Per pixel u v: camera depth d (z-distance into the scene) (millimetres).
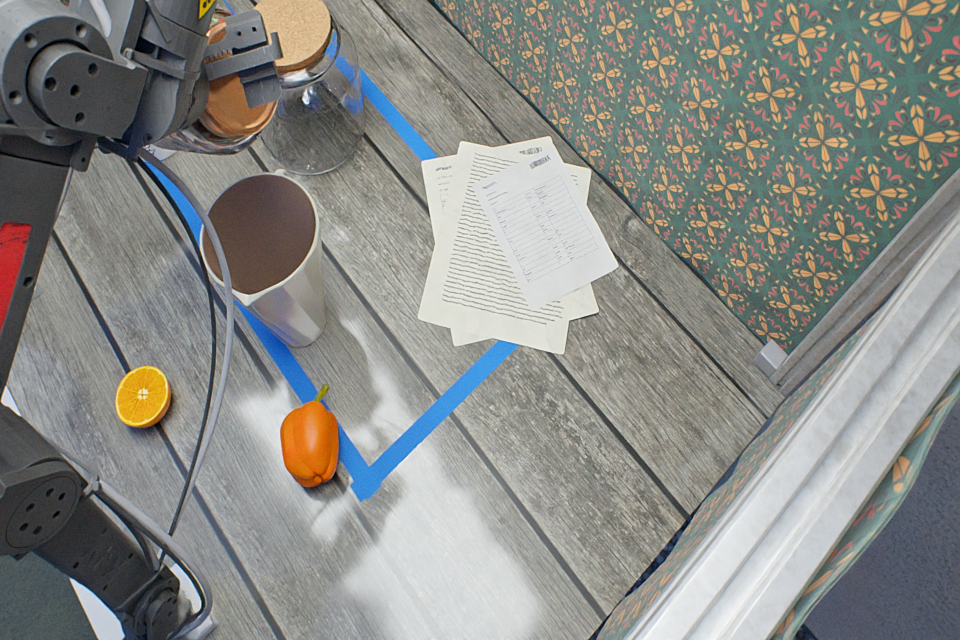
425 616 768
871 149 616
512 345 898
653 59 795
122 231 962
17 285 358
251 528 803
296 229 821
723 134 761
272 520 807
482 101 1060
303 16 878
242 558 790
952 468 886
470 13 1061
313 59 862
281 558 790
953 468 885
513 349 896
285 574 784
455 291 928
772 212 767
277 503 815
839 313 716
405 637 759
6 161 323
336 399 867
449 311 916
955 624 1063
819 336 760
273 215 809
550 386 877
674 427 857
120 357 887
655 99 829
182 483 823
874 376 235
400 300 923
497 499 819
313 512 811
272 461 835
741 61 684
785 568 210
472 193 991
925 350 246
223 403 864
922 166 586
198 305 917
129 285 928
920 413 230
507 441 848
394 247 956
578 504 818
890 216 640
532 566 790
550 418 860
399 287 931
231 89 569
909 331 242
